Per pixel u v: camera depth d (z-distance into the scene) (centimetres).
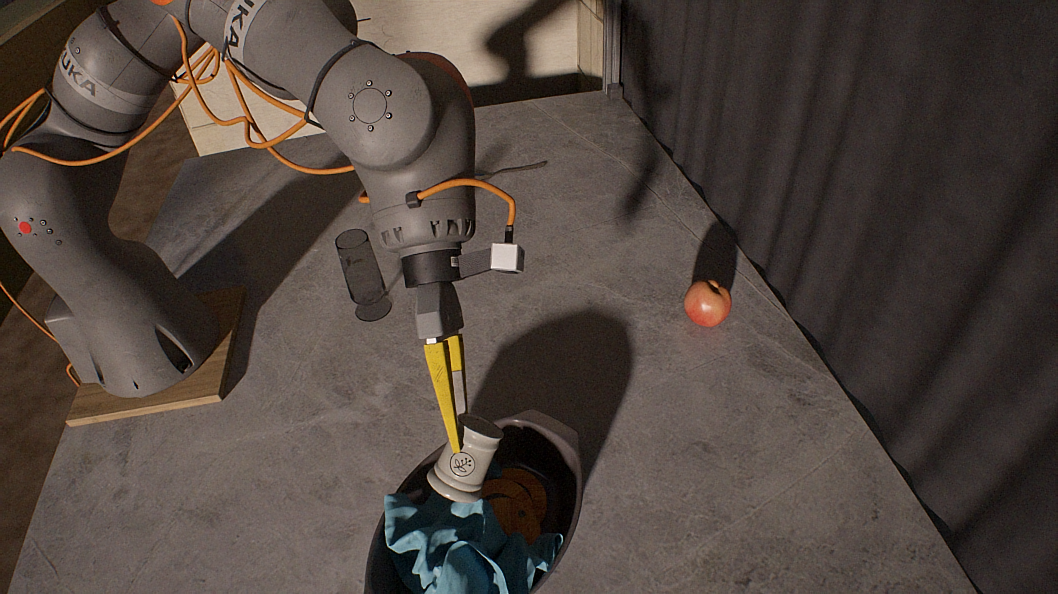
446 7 214.4
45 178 71.9
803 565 70.6
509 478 80.6
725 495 78.8
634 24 153.2
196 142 228.5
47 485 85.4
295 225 134.1
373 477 84.7
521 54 232.2
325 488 83.7
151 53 68.2
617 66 168.2
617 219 127.0
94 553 76.8
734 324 102.2
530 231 125.9
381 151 50.7
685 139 136.2
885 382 81.7
